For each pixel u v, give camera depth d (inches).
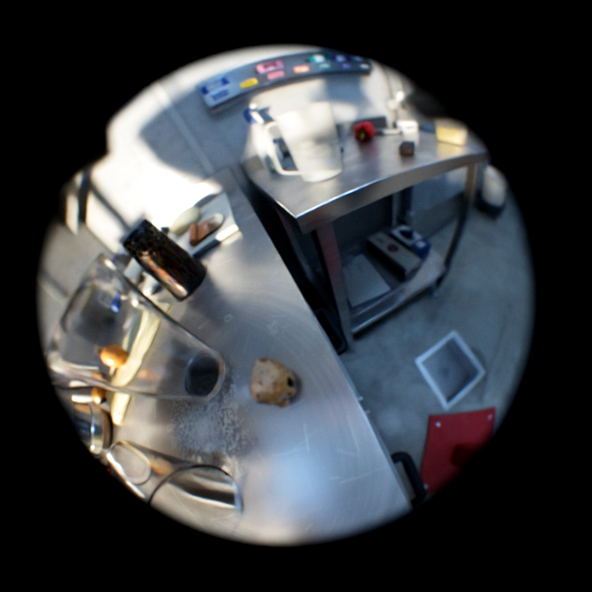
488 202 33.74
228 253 12.05
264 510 2.90
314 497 2.92
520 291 21.77
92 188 14.78
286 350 6.13
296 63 12.08
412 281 29.18
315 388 4.98
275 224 33.21
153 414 6.36
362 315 29.78
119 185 17.34
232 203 20.08
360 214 37.37
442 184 32.14
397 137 15.79
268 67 11.78
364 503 2.35
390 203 34.65
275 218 32.29
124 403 7.18
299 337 6.25
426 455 17.92
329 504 2.65
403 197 36.29
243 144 21.12
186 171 21.04
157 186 20.64
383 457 3.07
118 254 20.44
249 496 3.32
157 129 14.48
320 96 17.46
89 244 18.15
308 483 3.26
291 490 3.23
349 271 35.12
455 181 32.10
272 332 6.81
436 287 33.52
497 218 35.20
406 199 35.48
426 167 9.28
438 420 20.87
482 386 19.46
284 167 19.60
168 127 15.04
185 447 4.93
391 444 22.68
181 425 5.59
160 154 17.46
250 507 3.03
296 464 3.73
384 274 31.60
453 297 32.73
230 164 22.79
